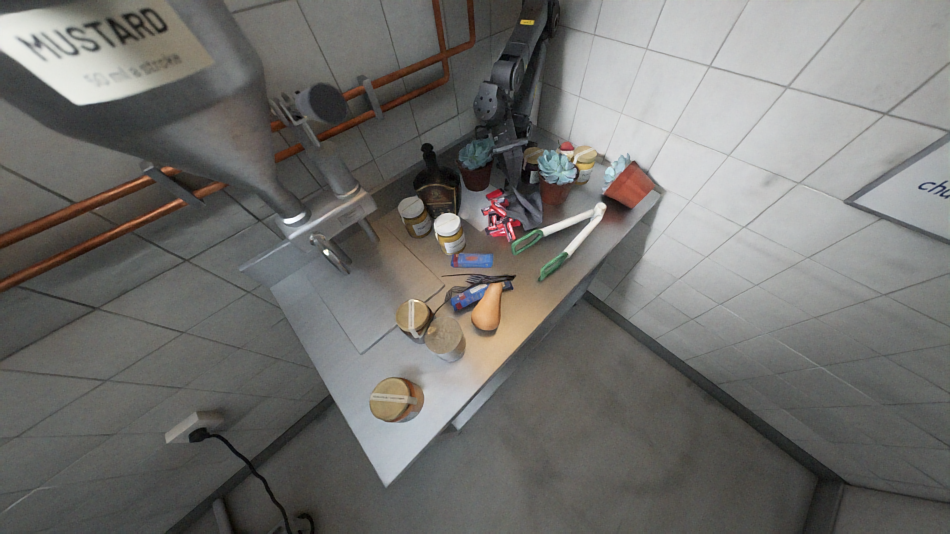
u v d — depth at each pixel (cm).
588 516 105.0
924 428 70.3
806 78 48.7
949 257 49.7
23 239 36.6
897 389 69.2
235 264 60.0
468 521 105.5
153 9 19.9
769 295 77.8
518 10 72.0
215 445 90.3
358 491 111.8
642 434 118.8
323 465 117.0
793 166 57.2
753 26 49.4
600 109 79.4
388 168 73.0
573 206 78.6
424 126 73.0
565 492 109.1
